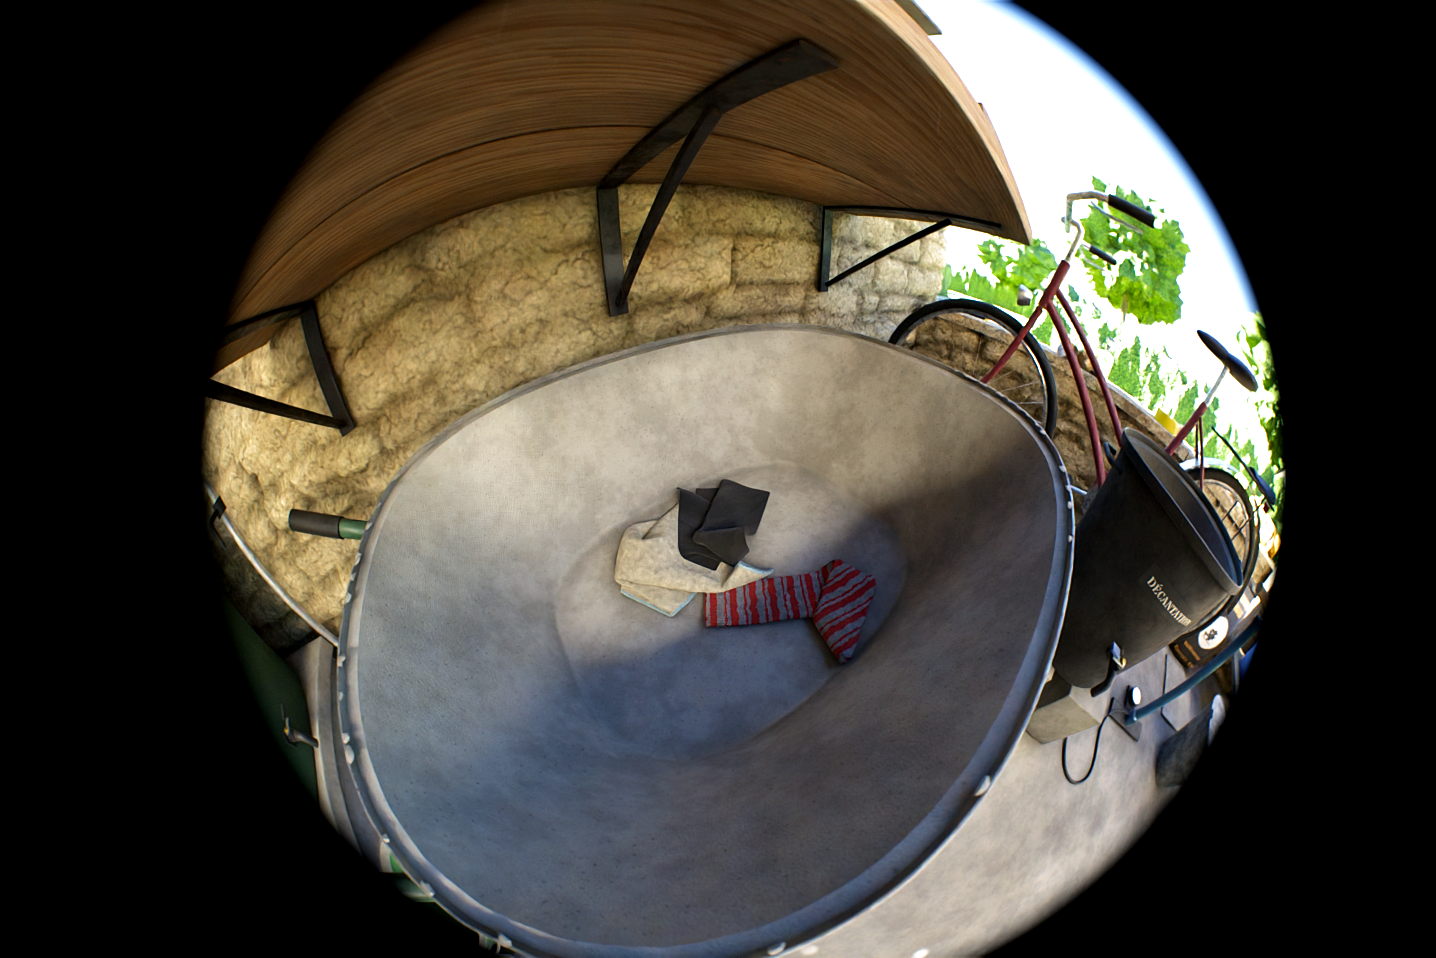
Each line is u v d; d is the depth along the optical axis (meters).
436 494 0.266
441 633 0.175
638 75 0.075
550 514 0.425
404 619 0.142
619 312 0.468
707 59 0.068
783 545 0.484
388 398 0.273
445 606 0.203
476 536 0.307
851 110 0.123
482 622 0.238
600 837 0.090
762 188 0.441
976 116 0.077
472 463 0.324
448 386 0.343
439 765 0.070
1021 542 0.214
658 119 0.147
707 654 0.348
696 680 0.320
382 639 0.106
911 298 1.046
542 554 0.403
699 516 0.526
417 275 0.225
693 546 0.449
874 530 0.501
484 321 0.337
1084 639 0.255
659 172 0.309
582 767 0.173
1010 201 0.191
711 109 0.126
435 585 0.206
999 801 0.229
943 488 0.420
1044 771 0.230
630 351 0.469
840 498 0.564
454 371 0.344
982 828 0.191
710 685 0.316
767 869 0.061
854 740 0.158
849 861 0.051
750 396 0.598
